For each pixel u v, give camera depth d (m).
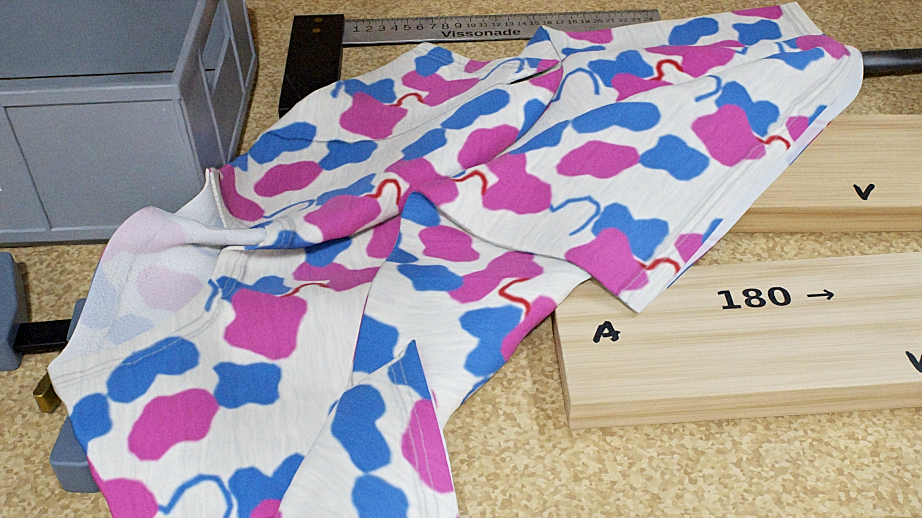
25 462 0.545
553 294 0.574
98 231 0.651
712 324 0.568
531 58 0.760
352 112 0.749
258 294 0.602
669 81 0.734
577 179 0.643
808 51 0.710
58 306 0.630
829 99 0.706
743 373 0.541
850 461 0.524
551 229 0.622
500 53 0.819
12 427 0.562
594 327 0.570
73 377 0.548
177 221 0.598
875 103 0.749
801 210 0.639
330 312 0.589
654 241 0.605
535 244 0.616
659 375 0.543
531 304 0.570
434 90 0.776
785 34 0.814
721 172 0.643
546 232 0.622
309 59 0.798
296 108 0.746
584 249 0.595
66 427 0.529
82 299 0.597
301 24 0.837
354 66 0.813
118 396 0.538
